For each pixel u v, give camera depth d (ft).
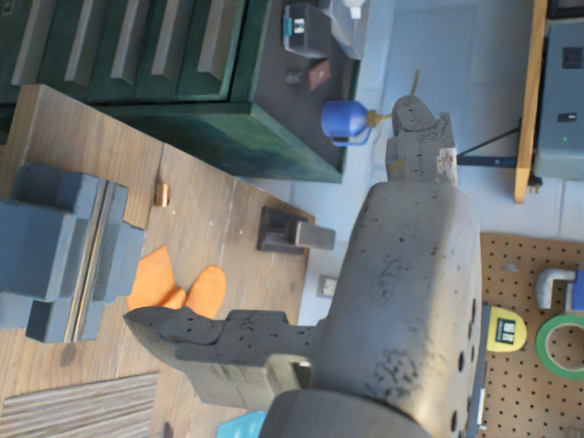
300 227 2.743
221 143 2.944
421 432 0.328
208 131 2.717
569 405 2.659
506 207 3.077
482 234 3.048
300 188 3.802
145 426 2.101
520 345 2.625
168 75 2.402
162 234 2.084
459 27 3.453
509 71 3.230
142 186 1.943
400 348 0.375
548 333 2.604
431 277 0.394
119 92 2.642
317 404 0.345
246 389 0.495
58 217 1.168
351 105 3.093
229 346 0.496
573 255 2.793
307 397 0.355
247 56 2.361
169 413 2.257
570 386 2.675
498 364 2.863
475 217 0.484
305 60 2.874
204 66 2.233
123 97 2.620
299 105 2.863
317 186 3.735
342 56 3.423
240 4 2.377
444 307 0.388
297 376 0.529
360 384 0.369
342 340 0.399
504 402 2.809
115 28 2.770
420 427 0.338
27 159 1.475
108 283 1.317
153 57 2.570
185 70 2.439
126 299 1.920
